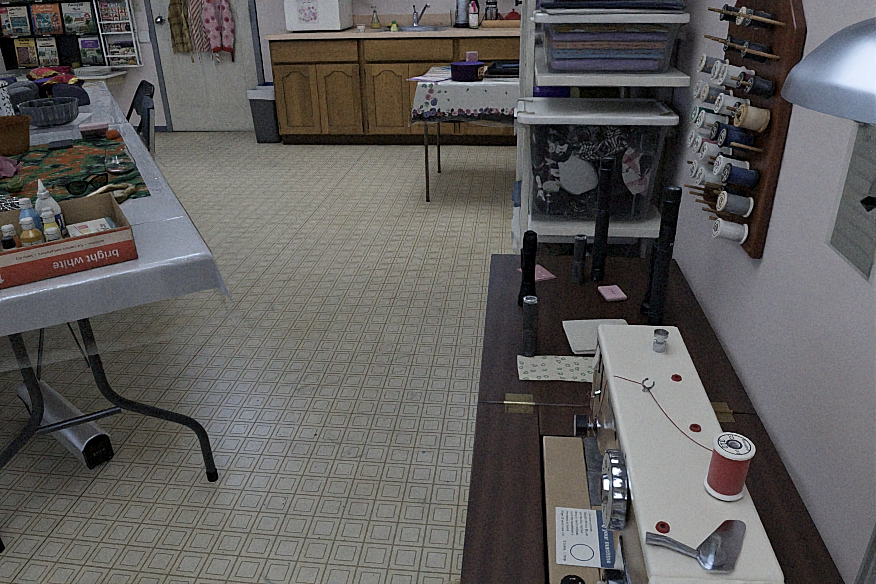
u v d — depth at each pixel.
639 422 0.571
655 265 1.082
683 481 0.503
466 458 1.964
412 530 1.712
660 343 0.670
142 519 1.757
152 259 1.493
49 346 2.609
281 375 2.391
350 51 5.160
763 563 0.430
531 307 1.005
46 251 1.383
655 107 1.417
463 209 4.009
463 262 3.283
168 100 6.115
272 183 4.601
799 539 0.694
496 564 0.678
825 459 0.722
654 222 1.445
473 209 4.006
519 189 2.119
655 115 1.335
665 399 0.600
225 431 2.101
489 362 1.031
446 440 2.042
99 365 1.599
